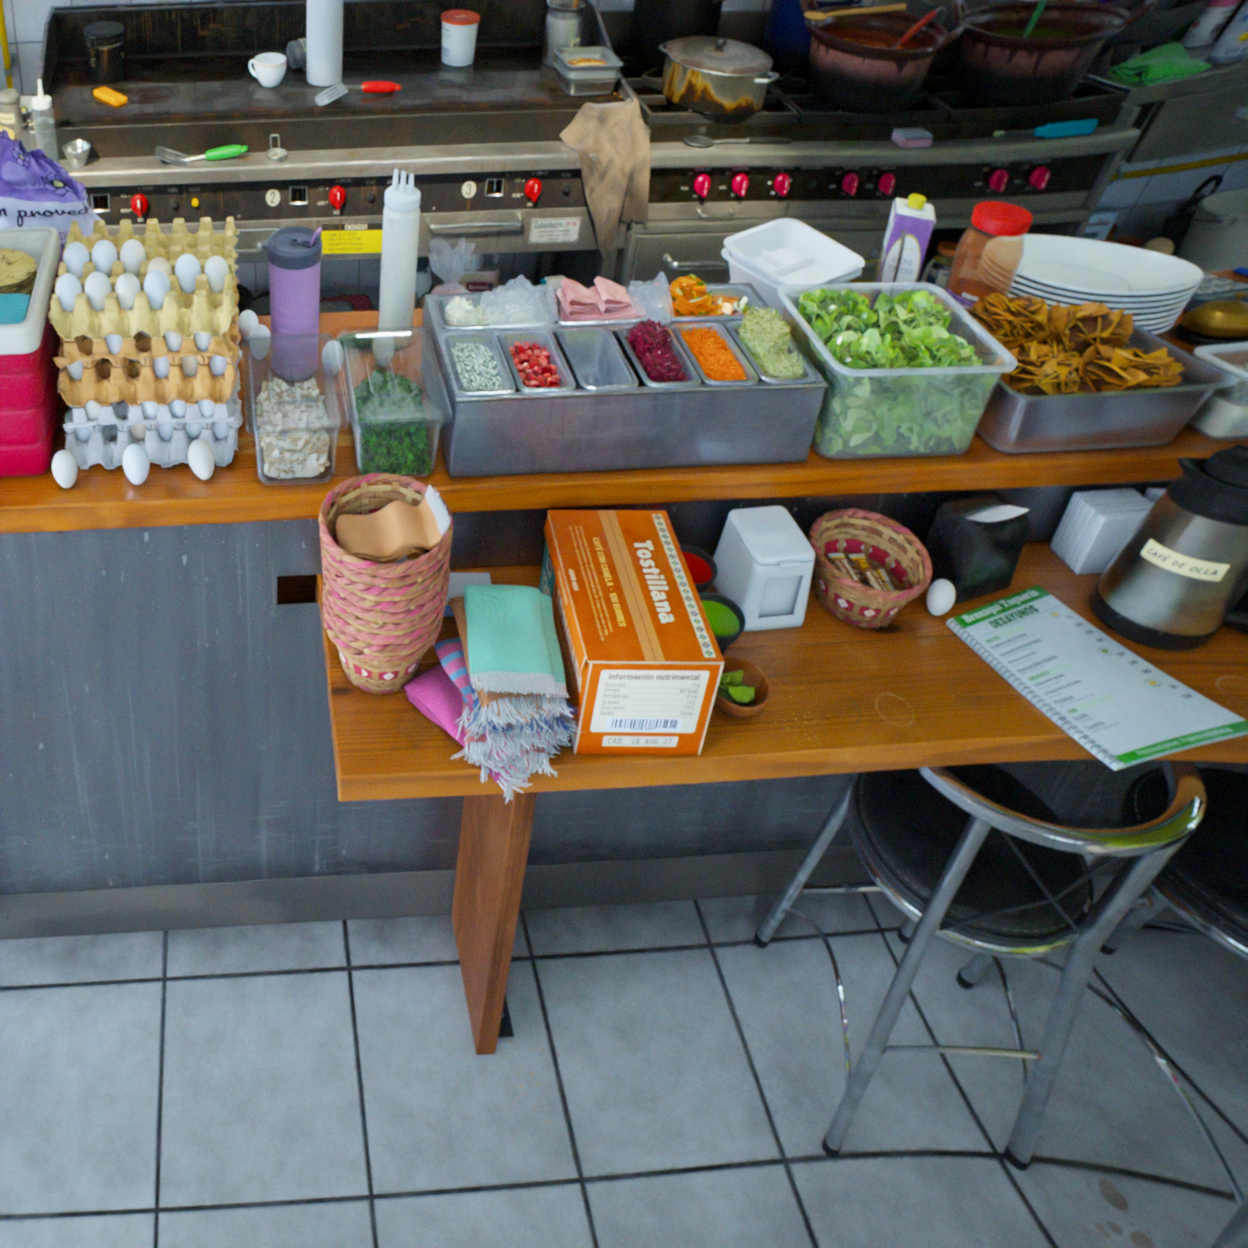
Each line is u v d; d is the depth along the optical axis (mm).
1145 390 1715
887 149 3048
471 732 1562
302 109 3097
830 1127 1934
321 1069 2096
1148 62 3161
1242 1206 1825
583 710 1525
